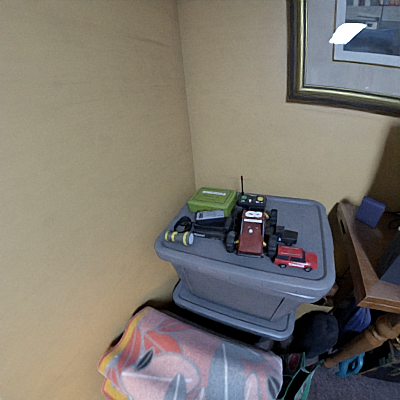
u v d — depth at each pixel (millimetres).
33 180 273
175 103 644
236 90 605
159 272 762
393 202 519
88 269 426
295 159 649
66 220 354
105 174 436
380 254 383
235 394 346
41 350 293
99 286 465
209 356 424
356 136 491
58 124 293
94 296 450
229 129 706
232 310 726
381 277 318
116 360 412
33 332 280
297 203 662
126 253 558
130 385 355
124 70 399
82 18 250
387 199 528
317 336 625
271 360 425
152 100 529
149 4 382
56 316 338
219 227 564
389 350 450
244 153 735
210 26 497
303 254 422
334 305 816
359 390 519
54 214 325
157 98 547
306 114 542
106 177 441
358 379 560
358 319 630
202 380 382
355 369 513
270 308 557
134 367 405
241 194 729
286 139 625
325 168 607
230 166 798
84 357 413
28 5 162
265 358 433
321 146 574
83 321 415
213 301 733
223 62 562
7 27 153
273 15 400
